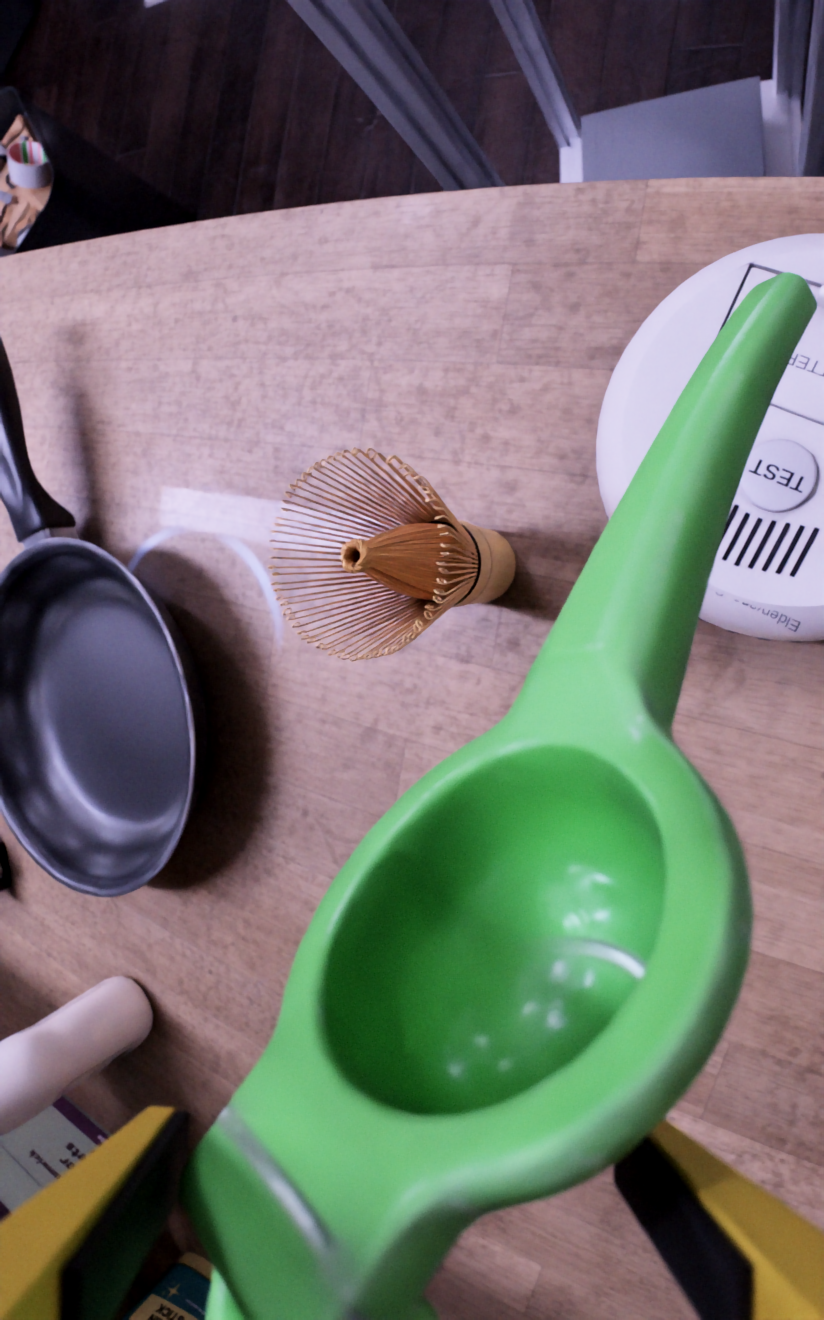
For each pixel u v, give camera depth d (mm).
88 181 1235
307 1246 52
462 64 1252
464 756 99
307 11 417
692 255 229
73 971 443
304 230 304
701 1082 252
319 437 310
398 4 1302
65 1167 411
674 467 101
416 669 296
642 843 87
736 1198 55
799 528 188
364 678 309
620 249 241
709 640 240
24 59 1911
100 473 383
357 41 455
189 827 372
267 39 1465
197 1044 389
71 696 405
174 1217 425
